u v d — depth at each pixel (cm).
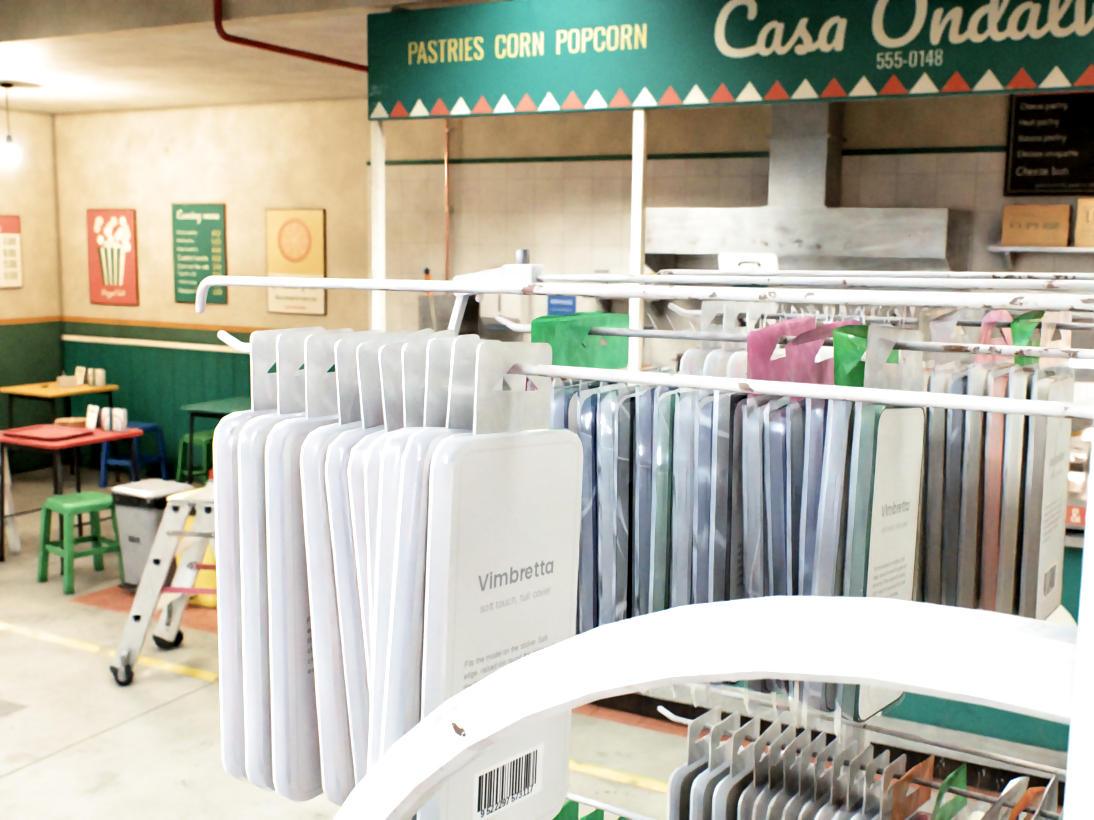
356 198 786.7
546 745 53.1
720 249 598.3
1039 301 37.3
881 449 61.6
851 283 65.0
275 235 821.2
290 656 53.6
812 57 395.9
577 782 401.0
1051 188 585.5
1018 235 574.3
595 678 36.0
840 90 392.8
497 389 53.4
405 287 52.8
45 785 393.4
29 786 392.5
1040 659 28.3
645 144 430.6
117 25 542.1
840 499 61.6
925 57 379.1
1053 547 83.3
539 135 717.4
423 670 47.3
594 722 451.5
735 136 660.1
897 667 30.4
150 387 895.3
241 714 56.2
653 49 421.9
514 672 37.9
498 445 48.4
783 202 608.7
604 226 703.7
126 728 439.9
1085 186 578.3
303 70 660.2
